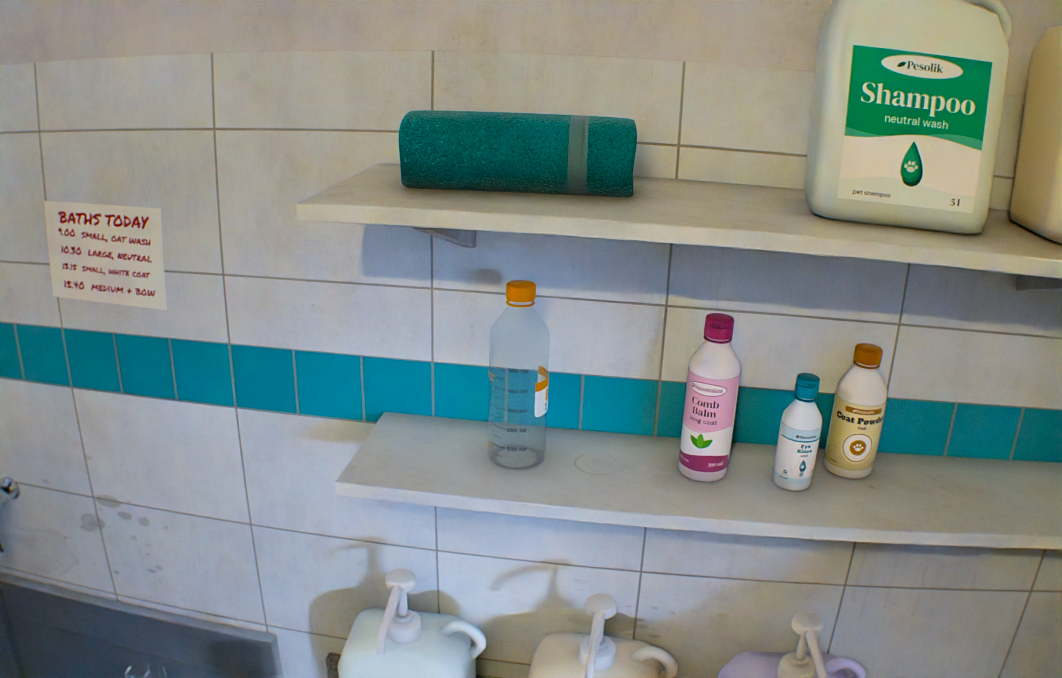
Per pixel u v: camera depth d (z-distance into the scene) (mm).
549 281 1078
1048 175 800
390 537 1240
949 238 788
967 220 794
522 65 992
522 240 1064
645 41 974
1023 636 1172
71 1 1035
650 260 1053
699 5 952
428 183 880
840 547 1154
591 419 1134
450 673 1112
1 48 1069
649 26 968
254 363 1171
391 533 1237
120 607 1350
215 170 1083
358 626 1171
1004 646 1181
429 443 1085
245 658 1337
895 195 801
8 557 1384
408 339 1129
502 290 1090
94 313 1181
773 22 948
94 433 1254
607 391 1118
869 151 793
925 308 1027
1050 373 1032
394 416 1154
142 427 1236
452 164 860
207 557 1304
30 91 1076
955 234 808
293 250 1107
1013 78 927
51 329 1201
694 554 1185
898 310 1032
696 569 1194
